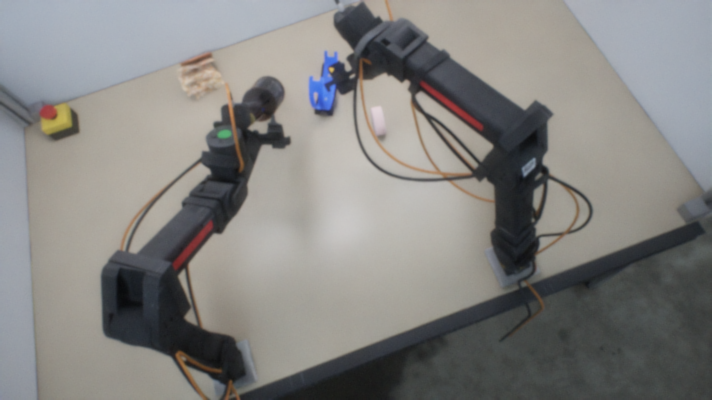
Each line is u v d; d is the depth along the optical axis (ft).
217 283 3.570
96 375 3.387
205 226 2.488
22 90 4.160
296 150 3.964
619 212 3.478
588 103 3.864
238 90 4.275
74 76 4.215
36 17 3.642
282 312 3.433
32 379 3.378
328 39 4.407
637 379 5.098
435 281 3.411
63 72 4.142
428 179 2.518
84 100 4.409
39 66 4.013
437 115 3.962
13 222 3.765
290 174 3.879
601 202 3.521
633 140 3.694
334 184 3.802
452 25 4.326
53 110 4.061
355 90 2.550
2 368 3.158
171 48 4.305
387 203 3.691
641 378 5.098
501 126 2.129
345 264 3.529
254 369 3.267
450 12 4.389
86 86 4.352
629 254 3.360
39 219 3.947
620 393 5.061
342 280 3.483
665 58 3.384
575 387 5.127
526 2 4.346
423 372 5.341
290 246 3.629
